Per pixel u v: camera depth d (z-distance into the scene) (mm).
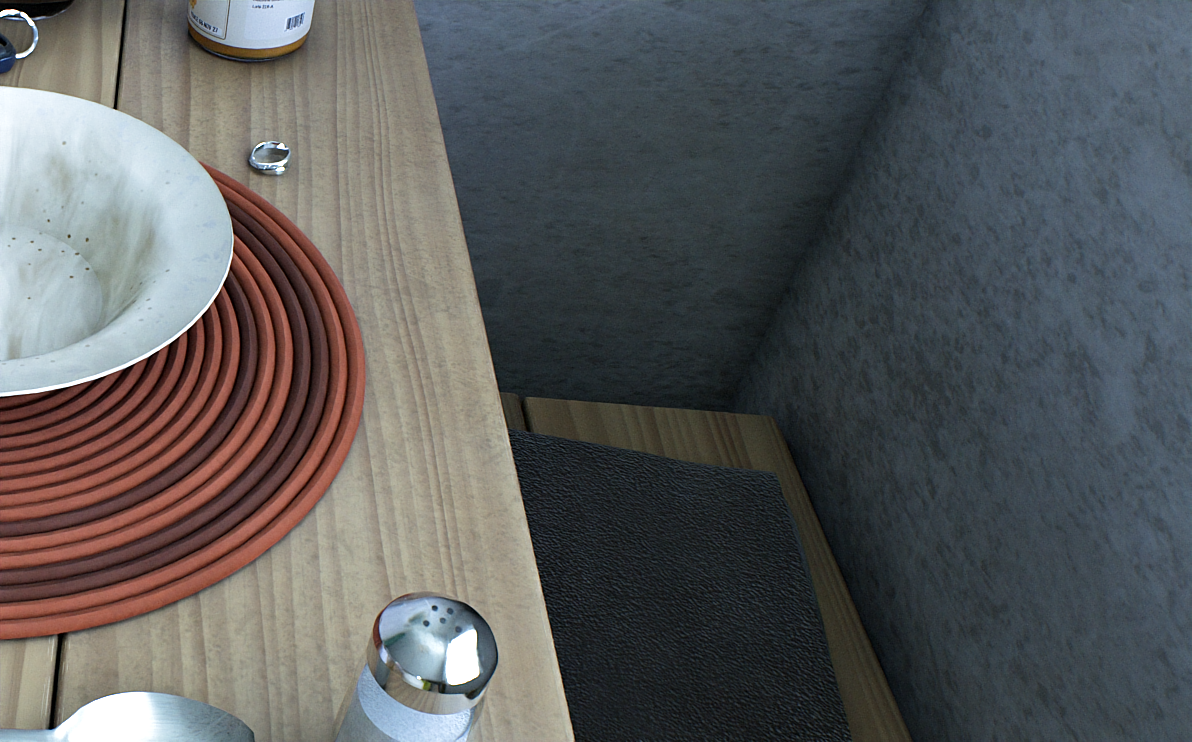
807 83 917
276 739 447
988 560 768
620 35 910
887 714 814
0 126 635
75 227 623
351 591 492
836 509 932
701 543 870
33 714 454
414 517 518
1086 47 721
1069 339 717
